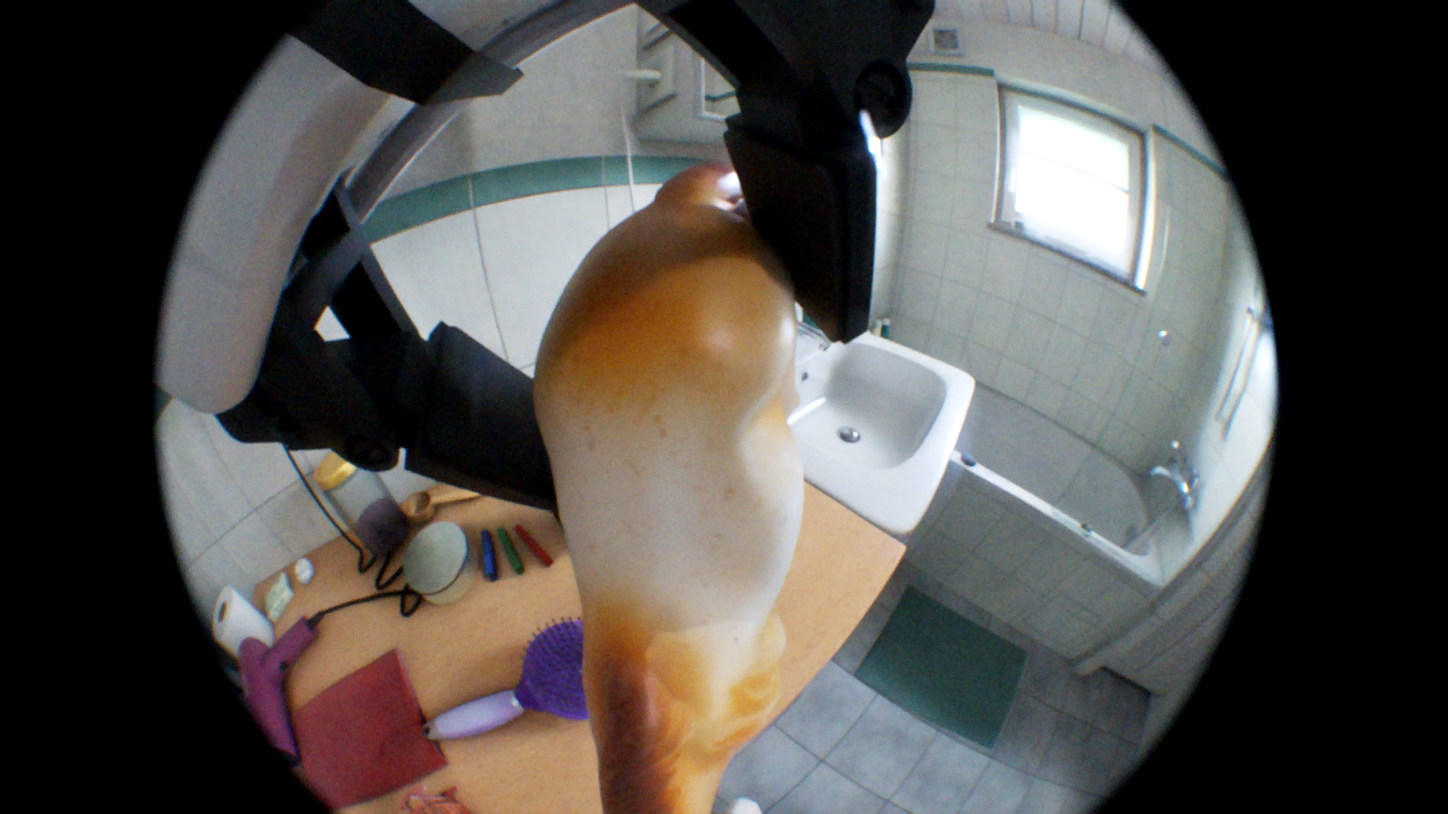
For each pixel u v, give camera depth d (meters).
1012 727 0.356
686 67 0.270
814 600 0.275
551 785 0.106
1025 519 0.655
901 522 0.345
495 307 0.375
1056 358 0.873
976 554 0.829
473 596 0.252
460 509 0.353
